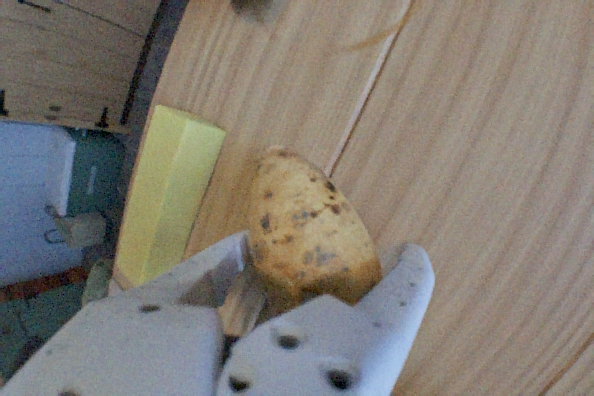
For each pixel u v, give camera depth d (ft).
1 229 3.876
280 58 0.436
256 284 0.495
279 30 0.432
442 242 0.347
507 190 0.304
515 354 0.302
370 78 0.374
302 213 0.286
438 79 0.331
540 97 0.272
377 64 0.368
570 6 0.226
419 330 0.368
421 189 0.356
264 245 0.303
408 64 0.347
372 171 0.384
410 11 0.335
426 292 0.216
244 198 0.491
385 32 0.354
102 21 3.093
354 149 0.394
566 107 0.256
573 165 0.259
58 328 3.094
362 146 0.388
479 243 0.325
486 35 0.293
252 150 0.475
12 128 3.422
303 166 0.317
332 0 0.385
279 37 0.433
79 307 3.618
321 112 0.412
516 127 0.291
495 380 0.315
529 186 0.290
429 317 0.360
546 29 0.252
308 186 0.300
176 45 0.548
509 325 0.308
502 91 0.295
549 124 0.270
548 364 0.277
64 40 2.796
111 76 3.694
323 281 0.264
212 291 0.269
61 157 3.770
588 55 0.228
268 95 0.452
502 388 0.309
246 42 0.464
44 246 4.909
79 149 3.812
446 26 0.316
